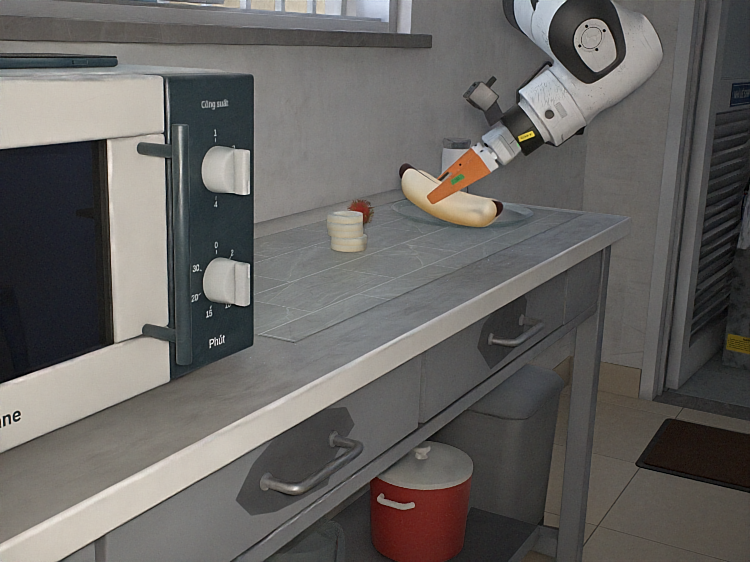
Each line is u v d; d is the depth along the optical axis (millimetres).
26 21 1055
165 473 672
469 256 1337
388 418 1036
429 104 2014
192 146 763
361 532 1789
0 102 599
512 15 1232
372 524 1729
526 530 1817
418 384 1090
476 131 2247
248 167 776
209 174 772
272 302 1074
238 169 774
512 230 1533
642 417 2928
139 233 725
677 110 2849
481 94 1183
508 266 1291
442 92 2060
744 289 3346
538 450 2064
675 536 2221
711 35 2888
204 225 790
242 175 774
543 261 1328
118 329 720
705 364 3441
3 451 643
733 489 2469
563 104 1200
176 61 1323
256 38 1414
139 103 704
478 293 1147
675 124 2860
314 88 1630
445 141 1758
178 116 743
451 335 1077
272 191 1567
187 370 799
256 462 825
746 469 2568
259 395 799
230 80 792
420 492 1638
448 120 2106
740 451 2682
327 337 960
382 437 1030
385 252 1345
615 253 3032
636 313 3037
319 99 1648
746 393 3164
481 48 2202
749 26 3241
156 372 765
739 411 3004
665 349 3079
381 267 1256
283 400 793
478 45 2185
